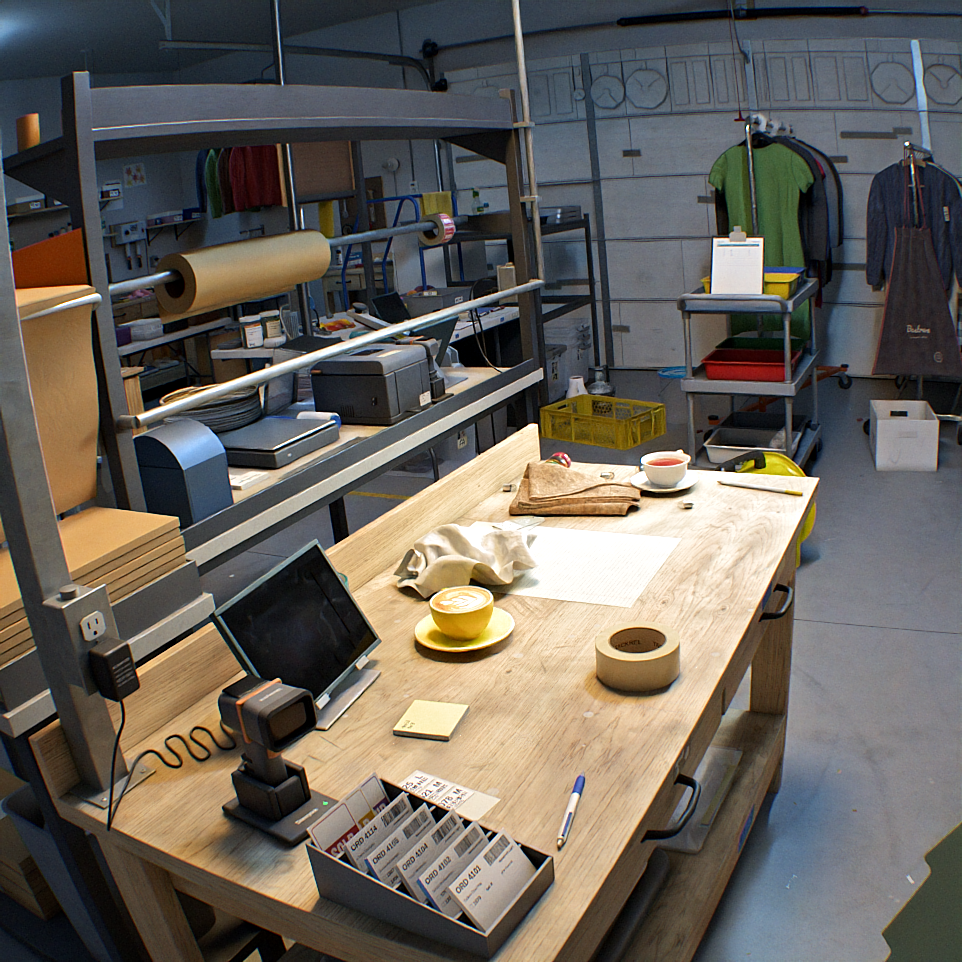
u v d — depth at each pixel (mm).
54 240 1278
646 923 1496
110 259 7844
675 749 1083
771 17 5680
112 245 7815
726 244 3814
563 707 1204
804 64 5655
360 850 870
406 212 7514
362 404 2316
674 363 6843
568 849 929
